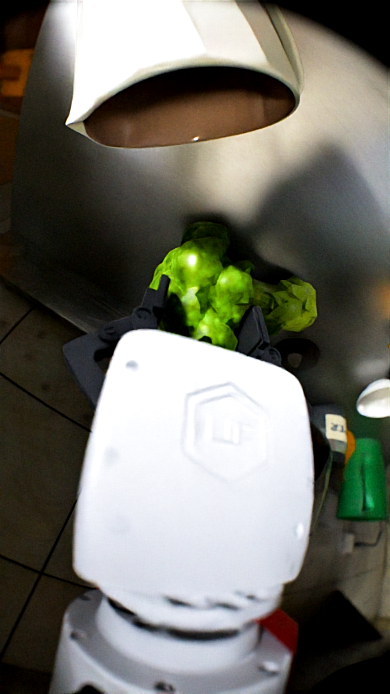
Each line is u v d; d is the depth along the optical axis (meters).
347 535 0.475
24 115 0.141
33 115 0.141
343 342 0.234
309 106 0.079
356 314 0.198
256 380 0.089
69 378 0.287
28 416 0.242
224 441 0.070
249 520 0.055
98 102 0.058
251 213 0.176
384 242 0.127
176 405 0.075
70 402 0.275
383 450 0.366
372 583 0.512
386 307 0.169
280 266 0.206
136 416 0.071
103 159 0.177
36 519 0.198
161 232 0.231
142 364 0.083
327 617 0.307
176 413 0.073
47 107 0.133
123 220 0.234
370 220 0.122
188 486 0.059
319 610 0.307
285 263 0.200
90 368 0.101
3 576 0.148
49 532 0.198
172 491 0.058
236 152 0.136
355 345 0.227
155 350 0.087
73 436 0.260
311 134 0.096
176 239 0.232
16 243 0.291
